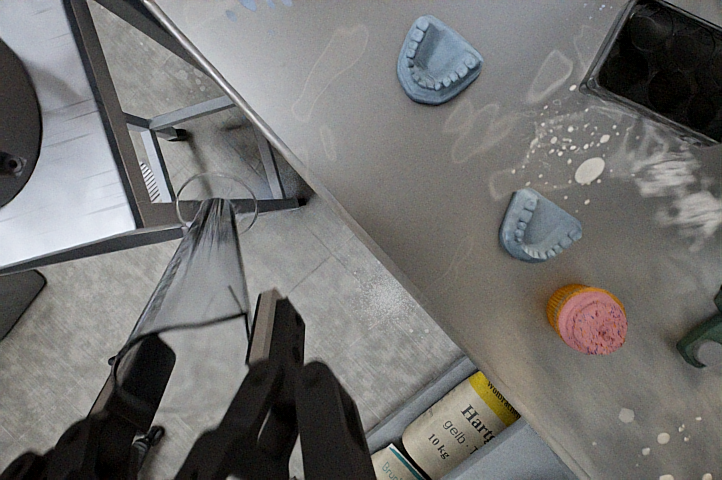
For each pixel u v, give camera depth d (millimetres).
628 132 332
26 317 1377
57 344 1381
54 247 434
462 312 359
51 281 1354
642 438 362
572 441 367
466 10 329
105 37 1243
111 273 1336
